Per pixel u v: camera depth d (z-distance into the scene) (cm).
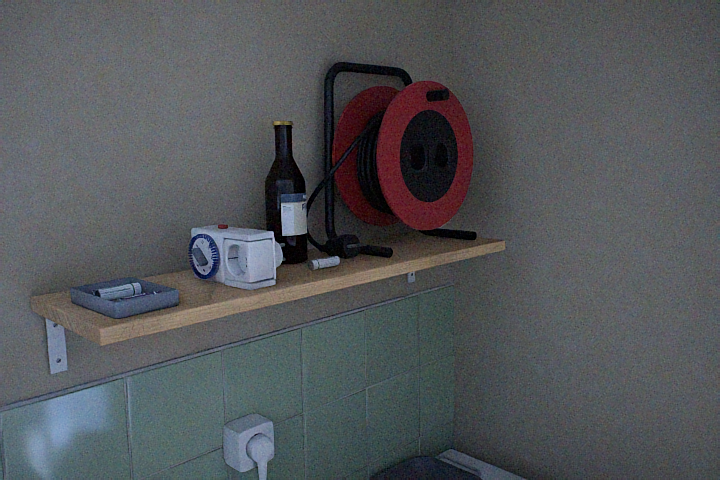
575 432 120.1
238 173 95.7
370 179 102.2
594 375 116.0
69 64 77.2
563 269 117.9
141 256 86.0
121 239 83.8
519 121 120.8
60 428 79.9
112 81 81.1
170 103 87.0
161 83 85.8
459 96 129.8
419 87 99.5
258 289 77.3
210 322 94.6
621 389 112.7
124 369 85.7
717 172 97.8
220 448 97.4
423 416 132.8
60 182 77.7
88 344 82.0
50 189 77.0
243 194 96.7
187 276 85.8
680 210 102.2
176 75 87.2
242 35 94.1
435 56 125.8
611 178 109.6
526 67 118.4
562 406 121.4
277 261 80.7
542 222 119.8
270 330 102.8
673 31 99.8
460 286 135.2
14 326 75.5
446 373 137.2
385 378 123.1
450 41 128.7
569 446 121.3
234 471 99.6
